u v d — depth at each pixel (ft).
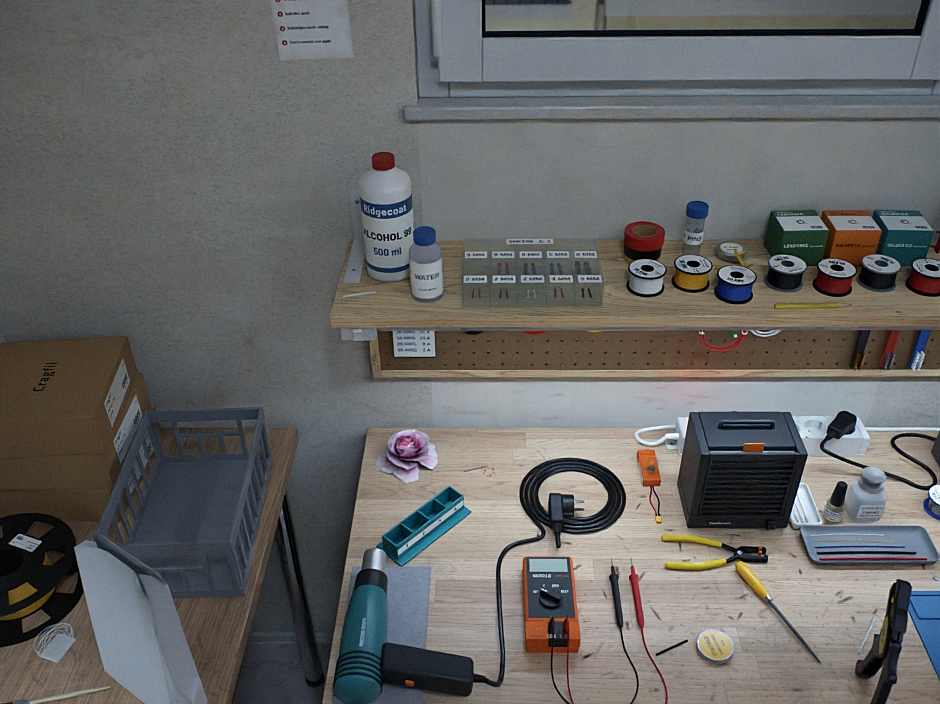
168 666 3.691
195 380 5.224
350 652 3.781
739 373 5.016
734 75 4.098
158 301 4.894
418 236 3.958
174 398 5.310
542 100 4.222
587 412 5.315
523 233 4.600
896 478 4.875
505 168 4.385
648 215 4.524
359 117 4.241
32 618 4.234
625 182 4.417
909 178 4.373
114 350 4.744
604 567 4.438
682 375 5.032
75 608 4.279
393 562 4.485
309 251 4.687
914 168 4.341
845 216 4.340
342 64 4.089
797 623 4.147
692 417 4.530
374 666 3.751
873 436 5.189
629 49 4.037
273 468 5.052
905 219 4.308
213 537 4.616
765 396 5.217
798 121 4.210
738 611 4.209
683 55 4.048
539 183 4.429
